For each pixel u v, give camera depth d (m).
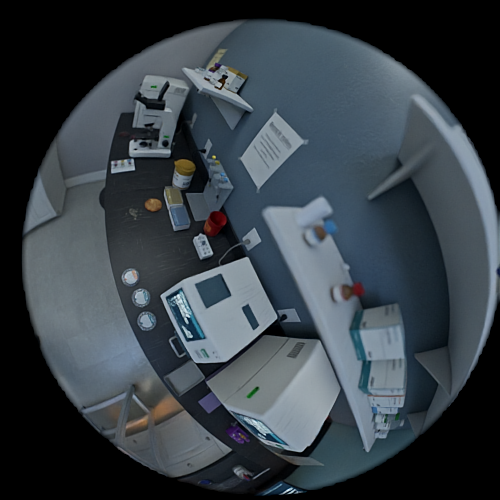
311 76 0.255
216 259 0.756
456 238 0.121
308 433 0.257
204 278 0.432
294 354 0.444
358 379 0.261
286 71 0.289
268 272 0.703
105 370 0.569
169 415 0.708
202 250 0.671
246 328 0.454
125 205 0.516
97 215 0.928
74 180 0.662
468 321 0.081
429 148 0.085
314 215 0.283
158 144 0.652
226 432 0.388
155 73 0.375
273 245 0.630
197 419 0.365
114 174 0.493
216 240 0.799
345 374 0.232
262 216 0.625
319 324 0.252
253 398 0.304
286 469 0.310
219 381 0.434
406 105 0.131
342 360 0.240
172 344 0.428
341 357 0.241
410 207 0.253
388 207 0.296
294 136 0.405
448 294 0.201
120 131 0.533
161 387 0.823
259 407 0.263
